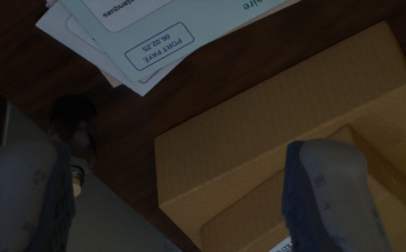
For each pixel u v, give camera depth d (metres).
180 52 0.656
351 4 0.657
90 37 0.637
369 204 0.129
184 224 0.695
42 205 0.123
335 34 0.677
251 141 0.664
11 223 0.118
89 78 0.676
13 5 0.615
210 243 0.679
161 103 0.707
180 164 0.692
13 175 0.127
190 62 0.679
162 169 0.701
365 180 0.135
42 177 0.128
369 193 0.132
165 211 0.680
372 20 0.671
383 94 0.620
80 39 0.637
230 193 0.675
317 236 0.122
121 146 0.737
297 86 0.675
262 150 0.651
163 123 0.724
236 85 0.703
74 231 0.779
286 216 0.143
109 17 0.622
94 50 0.646
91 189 0.846
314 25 0.668
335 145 0.139
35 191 0.124
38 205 0.123
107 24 0.627
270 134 0.657
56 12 0.615
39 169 0.128
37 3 0.616
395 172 0.664
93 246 0.798
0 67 0.655
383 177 0.628
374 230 0.124
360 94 0.632
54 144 0.136
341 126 0.636
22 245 0.115
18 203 0.122
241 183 0.668
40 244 0.116
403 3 0.662
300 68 0.687
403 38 0.689
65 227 0.133
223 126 0.693
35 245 0.116
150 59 0.657
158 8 0.622
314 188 0.131
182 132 0.716
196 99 0.709
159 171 0.701
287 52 0.684
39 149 0.132
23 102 0.685
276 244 0.647
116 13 0.620
